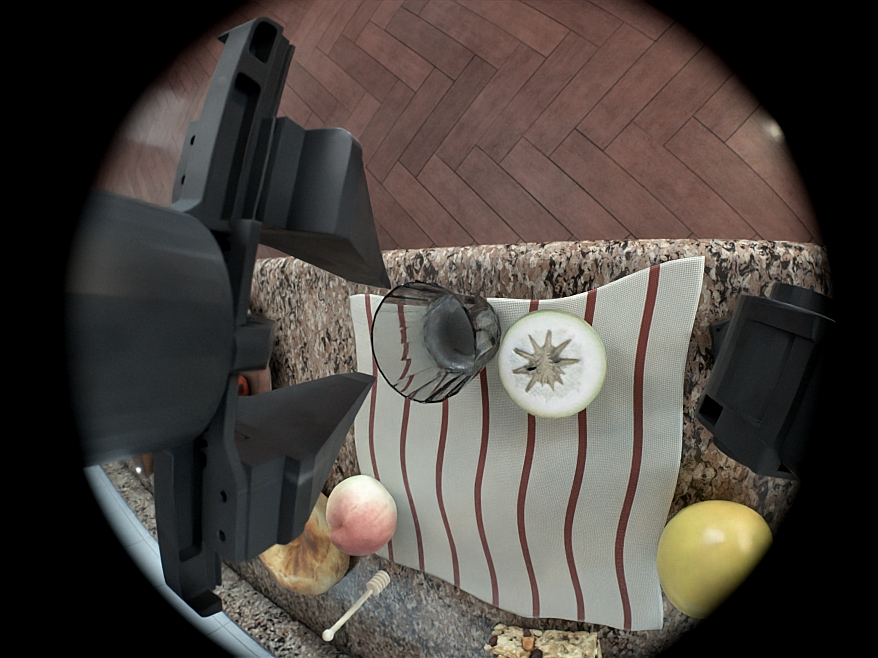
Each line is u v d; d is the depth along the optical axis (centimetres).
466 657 37.2
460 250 32.2
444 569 36.8
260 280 46.6
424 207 134.6
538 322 24.8
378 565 42.2
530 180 113.8
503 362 26.1
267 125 8.3
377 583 39.9
